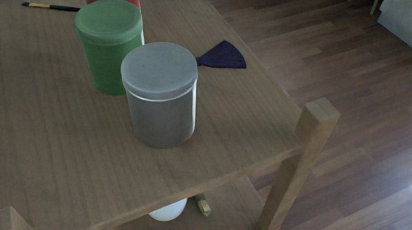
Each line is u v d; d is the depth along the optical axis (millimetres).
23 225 347
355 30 3301
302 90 2741
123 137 462
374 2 3420
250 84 536
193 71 387
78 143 453
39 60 560
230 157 445
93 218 386
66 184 413
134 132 465
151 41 601
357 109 2620
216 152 450
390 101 2685
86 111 491
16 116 481
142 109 394
